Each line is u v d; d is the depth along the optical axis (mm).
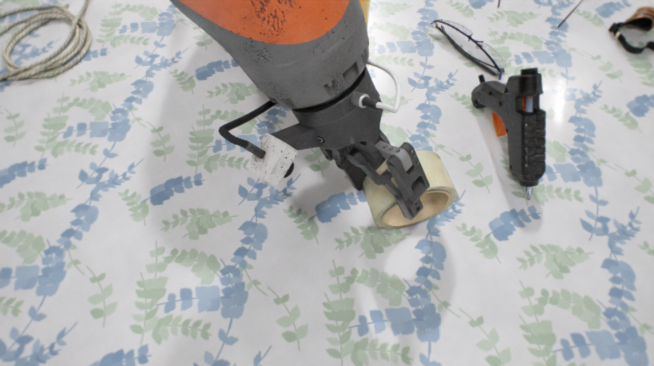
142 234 498
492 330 441
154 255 485
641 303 455
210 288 465
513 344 434
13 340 438
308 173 541
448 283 467
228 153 557
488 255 483
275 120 585
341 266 477
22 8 703
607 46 658
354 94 323
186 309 453
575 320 446
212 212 513
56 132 576
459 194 524
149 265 479
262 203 519
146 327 444
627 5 708
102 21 693
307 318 448
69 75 631
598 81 620
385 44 662
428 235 496
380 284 466
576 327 442
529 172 494
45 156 556
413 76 627
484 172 540
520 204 517
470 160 550
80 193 527
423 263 479
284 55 274
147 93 612
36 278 471
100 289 465
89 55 653
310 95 303
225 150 560
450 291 462
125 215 511
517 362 425
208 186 532
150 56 651
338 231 499
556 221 505
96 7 711
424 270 474
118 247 490
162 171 543
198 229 501
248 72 304
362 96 317
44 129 579
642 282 466
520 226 502
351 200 520
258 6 242
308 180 535
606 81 620
